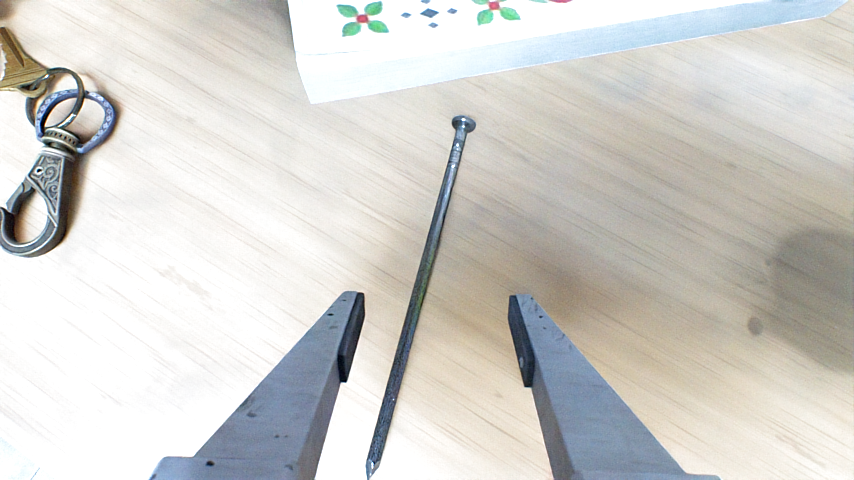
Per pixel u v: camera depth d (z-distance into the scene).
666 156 0.231
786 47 0.253
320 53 0.212
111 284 0.209
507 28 0.221
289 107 0.239
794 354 0.201
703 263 0.214
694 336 0.204
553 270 0.213
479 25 0.220
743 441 0.190
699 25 0.241
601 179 0.227
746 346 0.202
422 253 0.215
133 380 0.196
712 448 0.189
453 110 0.239
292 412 0.096
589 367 0.110
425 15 0.221
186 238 0.216
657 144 0.233
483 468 0.187
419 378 0.197
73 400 0.193
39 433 0.189
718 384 0.197
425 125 0.236
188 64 0.247
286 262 0.213
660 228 0.219
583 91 0.243
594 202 0.223
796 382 0.198
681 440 0.190
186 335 0.202
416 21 0.218
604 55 0.250
